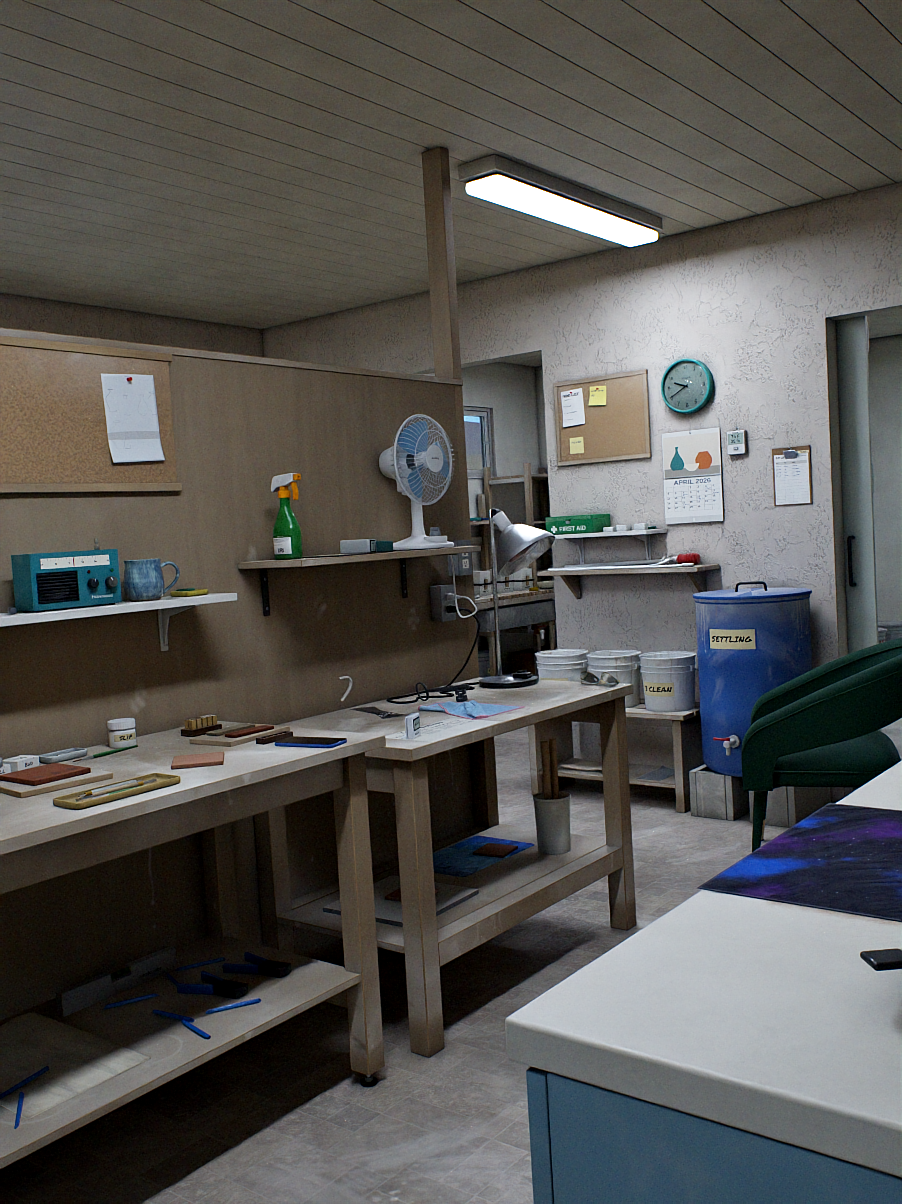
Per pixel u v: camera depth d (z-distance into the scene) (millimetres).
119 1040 2276
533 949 3345
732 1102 708
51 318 5589
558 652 5368
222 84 3088
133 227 4408
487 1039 2776
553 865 3293
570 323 5391
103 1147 2385
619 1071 758
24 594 2400
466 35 2873
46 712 2543
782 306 4755
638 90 3310
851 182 4384
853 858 1131
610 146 3788
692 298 5000
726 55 3098
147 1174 2273
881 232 4487
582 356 5366
